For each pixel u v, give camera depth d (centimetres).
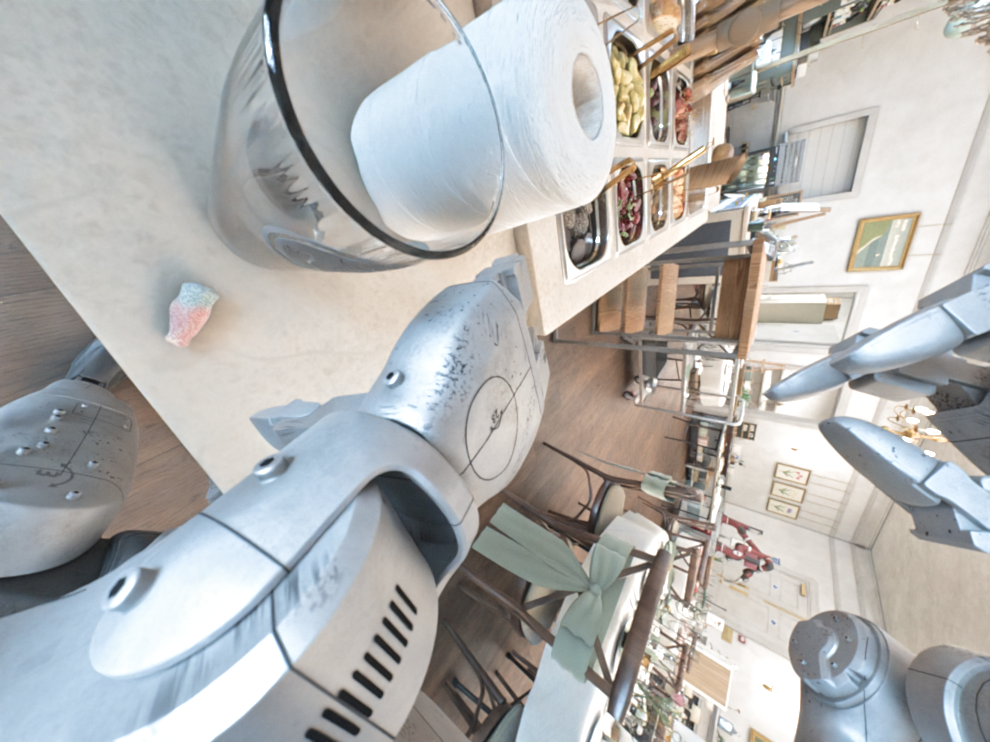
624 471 351.5
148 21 14.6
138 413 66.7
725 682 376.3
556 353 200.9
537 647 236.2
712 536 532.8
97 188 14.2
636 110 53.9
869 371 12.1
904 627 437.4
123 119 14.5
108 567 20.4
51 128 13.1
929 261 405.5
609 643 107.0
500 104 14.0
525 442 13.6
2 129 12.2
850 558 596.5
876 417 508.5
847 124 407.2
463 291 12.5
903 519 490.8
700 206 112.6
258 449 20.4
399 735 14.5
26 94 12.5
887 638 19.3
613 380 286.9
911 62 349.8
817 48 296.2
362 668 5.3
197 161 16.5
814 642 21.3
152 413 68.3
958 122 348.3
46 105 12.9
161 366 16.5
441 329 10.4
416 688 6.4
